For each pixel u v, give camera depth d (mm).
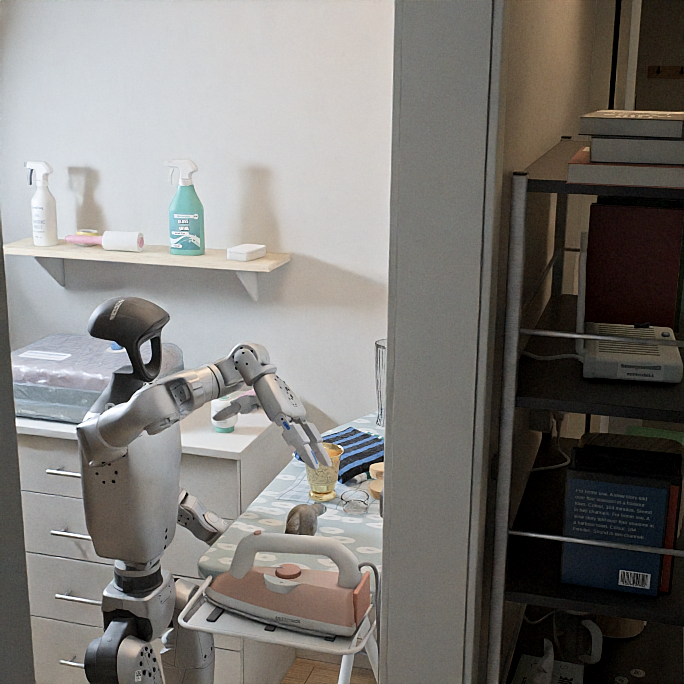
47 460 2762
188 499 2222
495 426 1493
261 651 2897
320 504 2021
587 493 1443
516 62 1390
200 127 2898
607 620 1915
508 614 1882
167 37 2861
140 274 3060
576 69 2291
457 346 1277
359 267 2869
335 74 2758
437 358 1288
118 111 2954
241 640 2741
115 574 2034
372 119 2760
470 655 1380
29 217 3116
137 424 1693
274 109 2827
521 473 1890
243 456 2605
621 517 1438
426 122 1222
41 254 2928
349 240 2858
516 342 1379
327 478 2131
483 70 1189
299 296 2939
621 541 1446
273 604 1716
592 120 1290
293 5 2744
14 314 3214
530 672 1693
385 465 1347
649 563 1442
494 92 1196
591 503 1445
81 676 2907
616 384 1451
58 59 2966
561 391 1419
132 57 2903
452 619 1370
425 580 1367
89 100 2971
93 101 2968
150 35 2873
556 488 1821
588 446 1528
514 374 1391
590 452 1511
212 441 2649
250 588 1737
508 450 1419
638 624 1925
